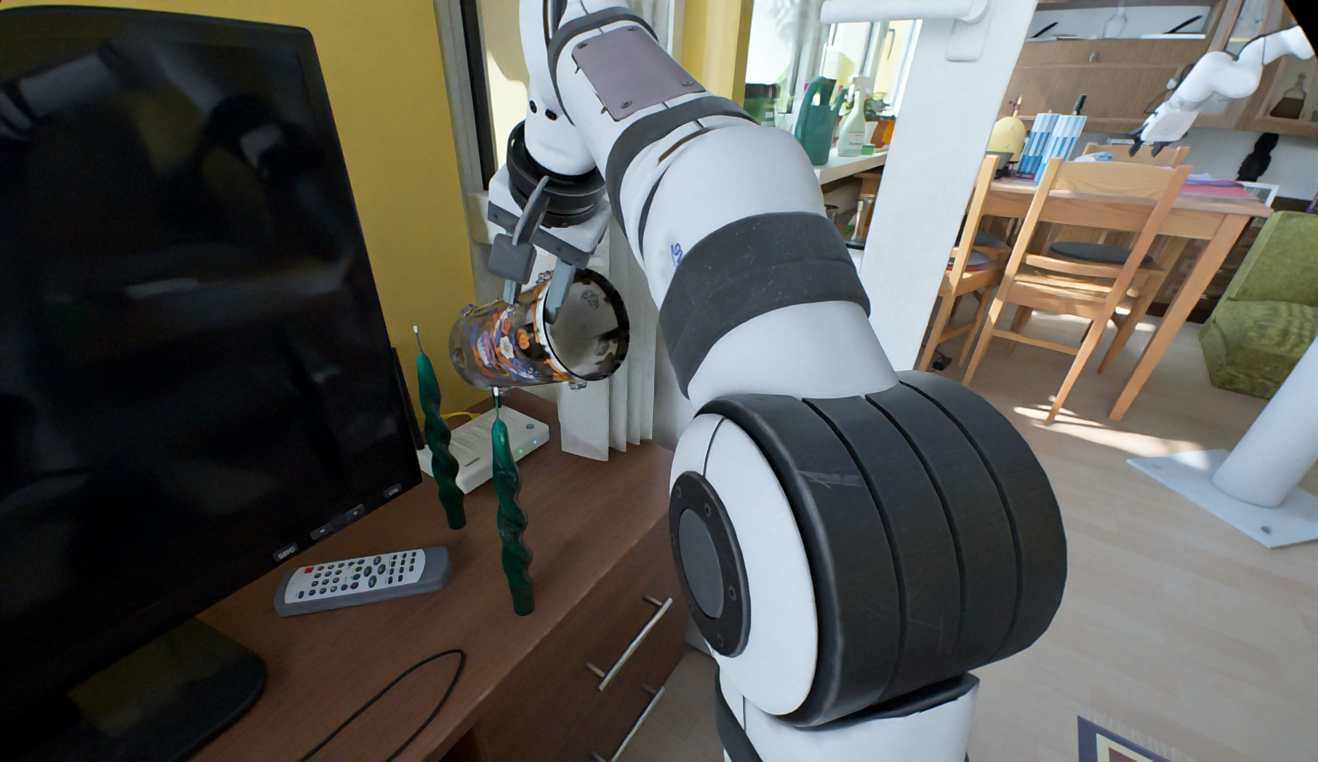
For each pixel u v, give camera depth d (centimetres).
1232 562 135.7
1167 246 210.8
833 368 11.3
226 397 43.3
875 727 10.2
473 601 56.5
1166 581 129.6
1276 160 281.4
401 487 60.7
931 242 54.7
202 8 52.5
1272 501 151.5
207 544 45.8
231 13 54.3
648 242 14.6
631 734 78.4
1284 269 229.5
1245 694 105.3
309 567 57.1
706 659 107.9
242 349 43.2
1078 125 178.0
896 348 61.2
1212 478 162.7
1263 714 101.8
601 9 24.0
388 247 75.3
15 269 32.2
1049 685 105.5
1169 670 109.3
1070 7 294.8
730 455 10.3
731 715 13.9
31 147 31.1
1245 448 152.9
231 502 46.3
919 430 10.2
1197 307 277.4
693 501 11.5
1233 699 104.4
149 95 34.4
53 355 34.6
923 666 9.6
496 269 31.0
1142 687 105.9
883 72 298.7
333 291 47.6
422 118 73.4
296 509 51.3
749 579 9.7
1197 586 128.6
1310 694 105.1
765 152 13.2
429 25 70.3
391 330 79.8
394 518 67.0
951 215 52.8
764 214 12.5
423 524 66.2
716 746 93.6
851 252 61.6
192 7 51.9
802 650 9.0
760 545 9.4
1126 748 95.3
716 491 10.6
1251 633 117.6
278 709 46.4
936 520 9.3
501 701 51.3
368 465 56.4
